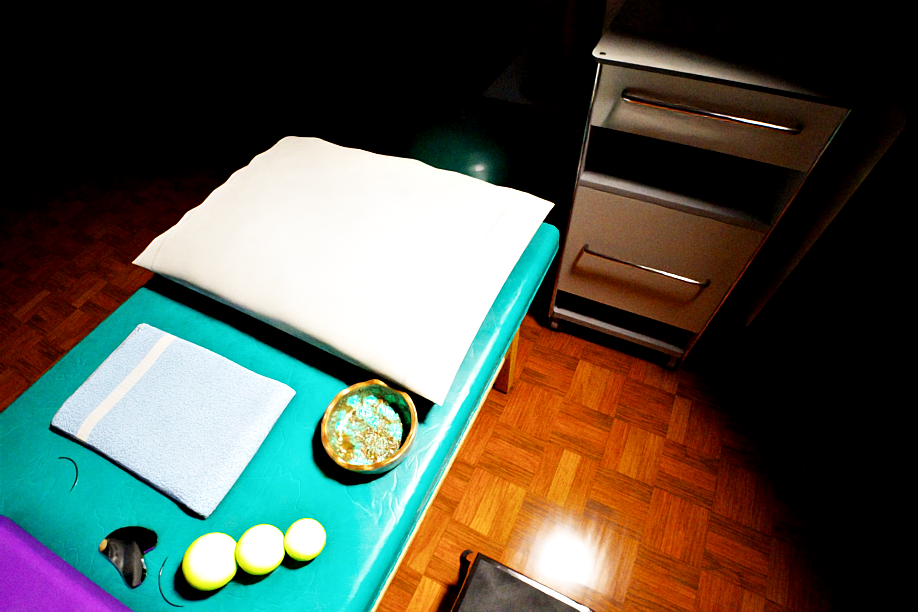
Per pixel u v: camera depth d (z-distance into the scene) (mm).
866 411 1221
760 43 771
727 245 929
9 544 481
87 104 2771
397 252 666
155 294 799
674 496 1115
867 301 1465
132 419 620
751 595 967
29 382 1428
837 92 650
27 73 3233
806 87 662
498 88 1604
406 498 559
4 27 4057
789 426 1210
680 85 740
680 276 1025
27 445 621
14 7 4022
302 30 3329
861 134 790
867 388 1265
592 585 1003
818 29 810
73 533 541
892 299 1465
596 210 1017
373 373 622
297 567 511
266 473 583
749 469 1144
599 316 1342
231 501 562
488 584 823
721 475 1140
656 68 719
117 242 1859
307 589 497
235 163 2186
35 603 442
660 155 1018
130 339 708
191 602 490
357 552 521
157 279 824
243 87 2743
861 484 1098
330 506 554
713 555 1024
